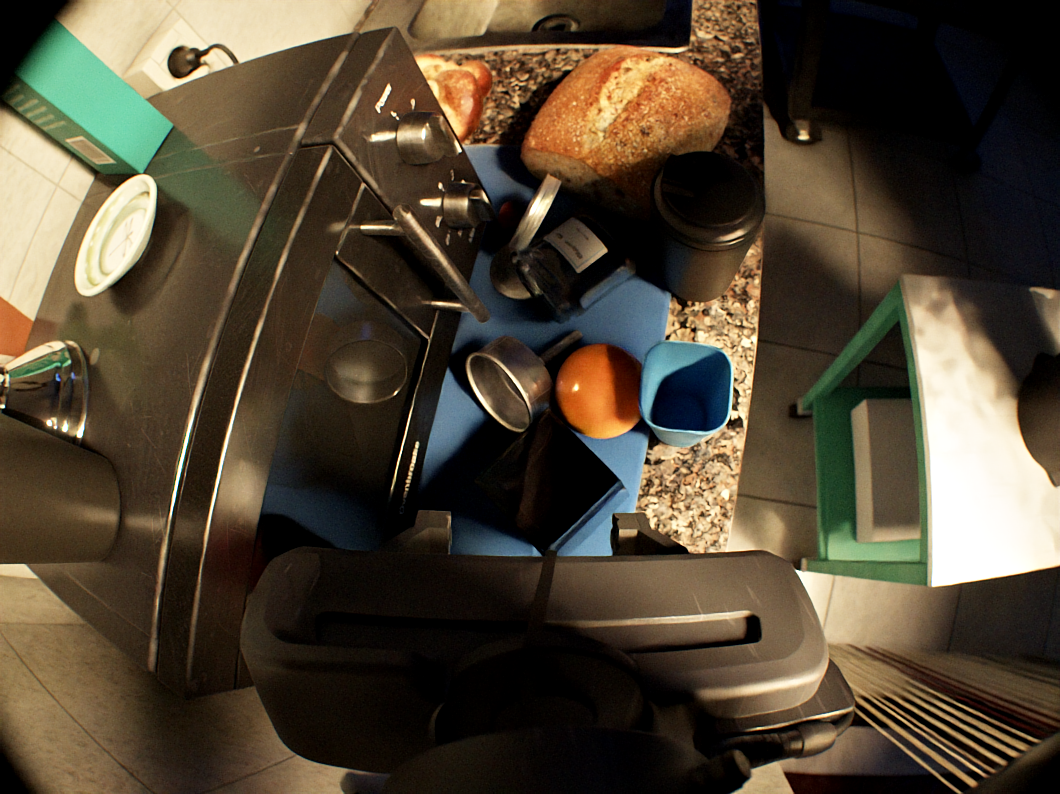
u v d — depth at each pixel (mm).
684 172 358
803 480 1269
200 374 267
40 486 199
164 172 328
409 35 669
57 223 366
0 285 316
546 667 146
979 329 566
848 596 1178
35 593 353
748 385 462
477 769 94
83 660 293
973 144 1151
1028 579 1036
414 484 478
